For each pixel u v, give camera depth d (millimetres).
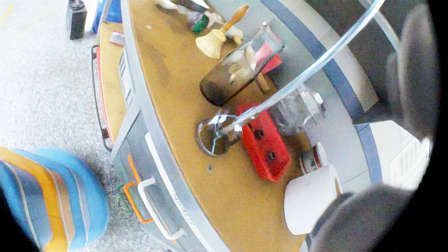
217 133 201
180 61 284
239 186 182
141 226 502
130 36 250
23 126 353
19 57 450
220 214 136
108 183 614
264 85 456
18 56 442
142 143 280
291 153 345
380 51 175
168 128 179
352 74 395
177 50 301
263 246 116
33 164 123
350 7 210
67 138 587
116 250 312
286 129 290
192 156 174
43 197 94
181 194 152
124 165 433
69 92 748
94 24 1152
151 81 208
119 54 877
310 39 519
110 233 387
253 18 703
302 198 181
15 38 418
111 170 679
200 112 234
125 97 715
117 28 1001
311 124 264
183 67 278
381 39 148
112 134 573
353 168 345
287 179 261
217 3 858
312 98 284
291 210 179
